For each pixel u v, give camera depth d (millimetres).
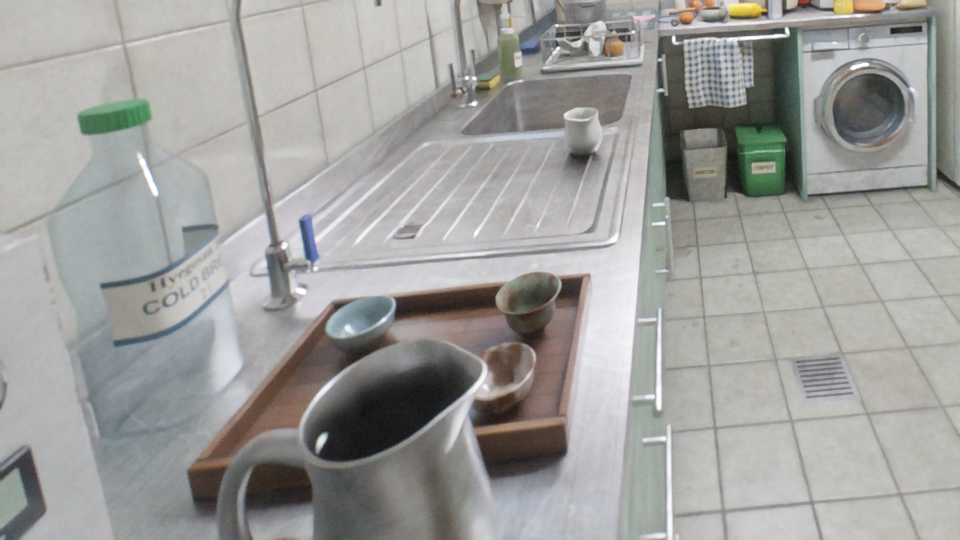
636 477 687
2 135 495
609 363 538
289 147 855
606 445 452
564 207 859
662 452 1153
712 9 2528
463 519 313
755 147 2492
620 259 707
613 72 1642
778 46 2816
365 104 1070
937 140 2605
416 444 290
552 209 856
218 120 727
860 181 2497
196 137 692
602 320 598
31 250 342
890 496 1194
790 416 1403
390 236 805
